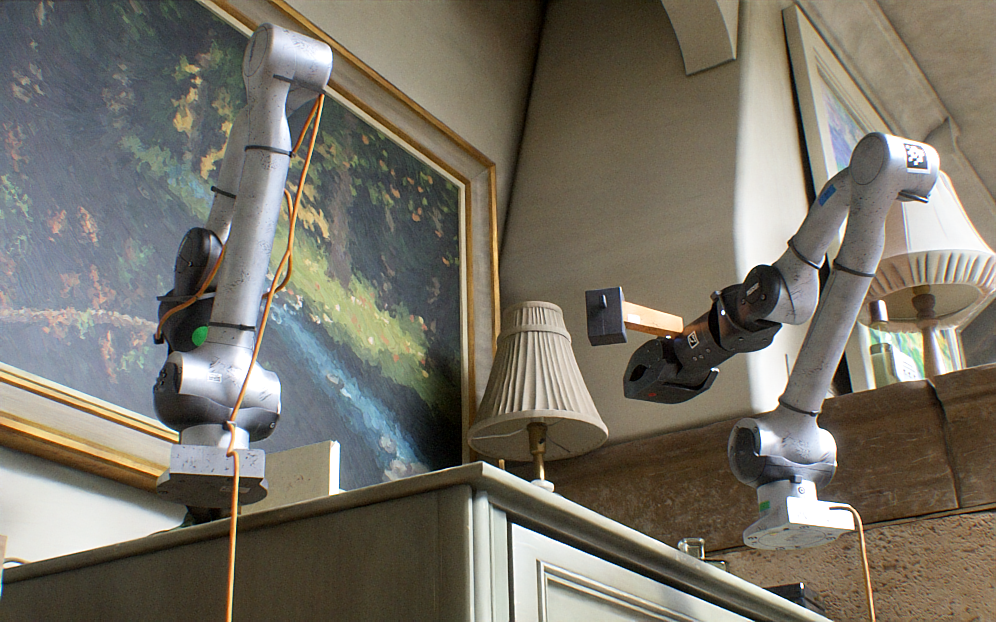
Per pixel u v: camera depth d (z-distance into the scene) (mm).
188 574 1427
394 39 2762
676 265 2596
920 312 2616
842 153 3198
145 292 1956
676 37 3030
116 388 1864
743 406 2421
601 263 2699
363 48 2654
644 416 2523
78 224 1878
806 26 3159
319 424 2220
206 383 1352
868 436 2299
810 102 3023
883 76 3691
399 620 1263
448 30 2967
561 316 2543
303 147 2370
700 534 2405
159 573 1450
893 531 2226
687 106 2858
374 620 1278
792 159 2933
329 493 1820
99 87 1979
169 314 1446
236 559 1398
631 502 2500
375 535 1311
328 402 2254
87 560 1504
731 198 2612
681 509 2442
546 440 2563
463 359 2637
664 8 3124
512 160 3073
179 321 1445
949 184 2669
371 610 1284
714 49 2888
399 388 2439
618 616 1453
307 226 2324
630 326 1759
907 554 2203
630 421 2535
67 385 1792
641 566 1536
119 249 1933
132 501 1864
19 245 1781
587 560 1425
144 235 1983
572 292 2706
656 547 1525
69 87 1928
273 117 1404
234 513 1224
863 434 2303
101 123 1964
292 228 1396
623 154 2874
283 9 2364
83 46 1972
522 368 2423
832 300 1533
